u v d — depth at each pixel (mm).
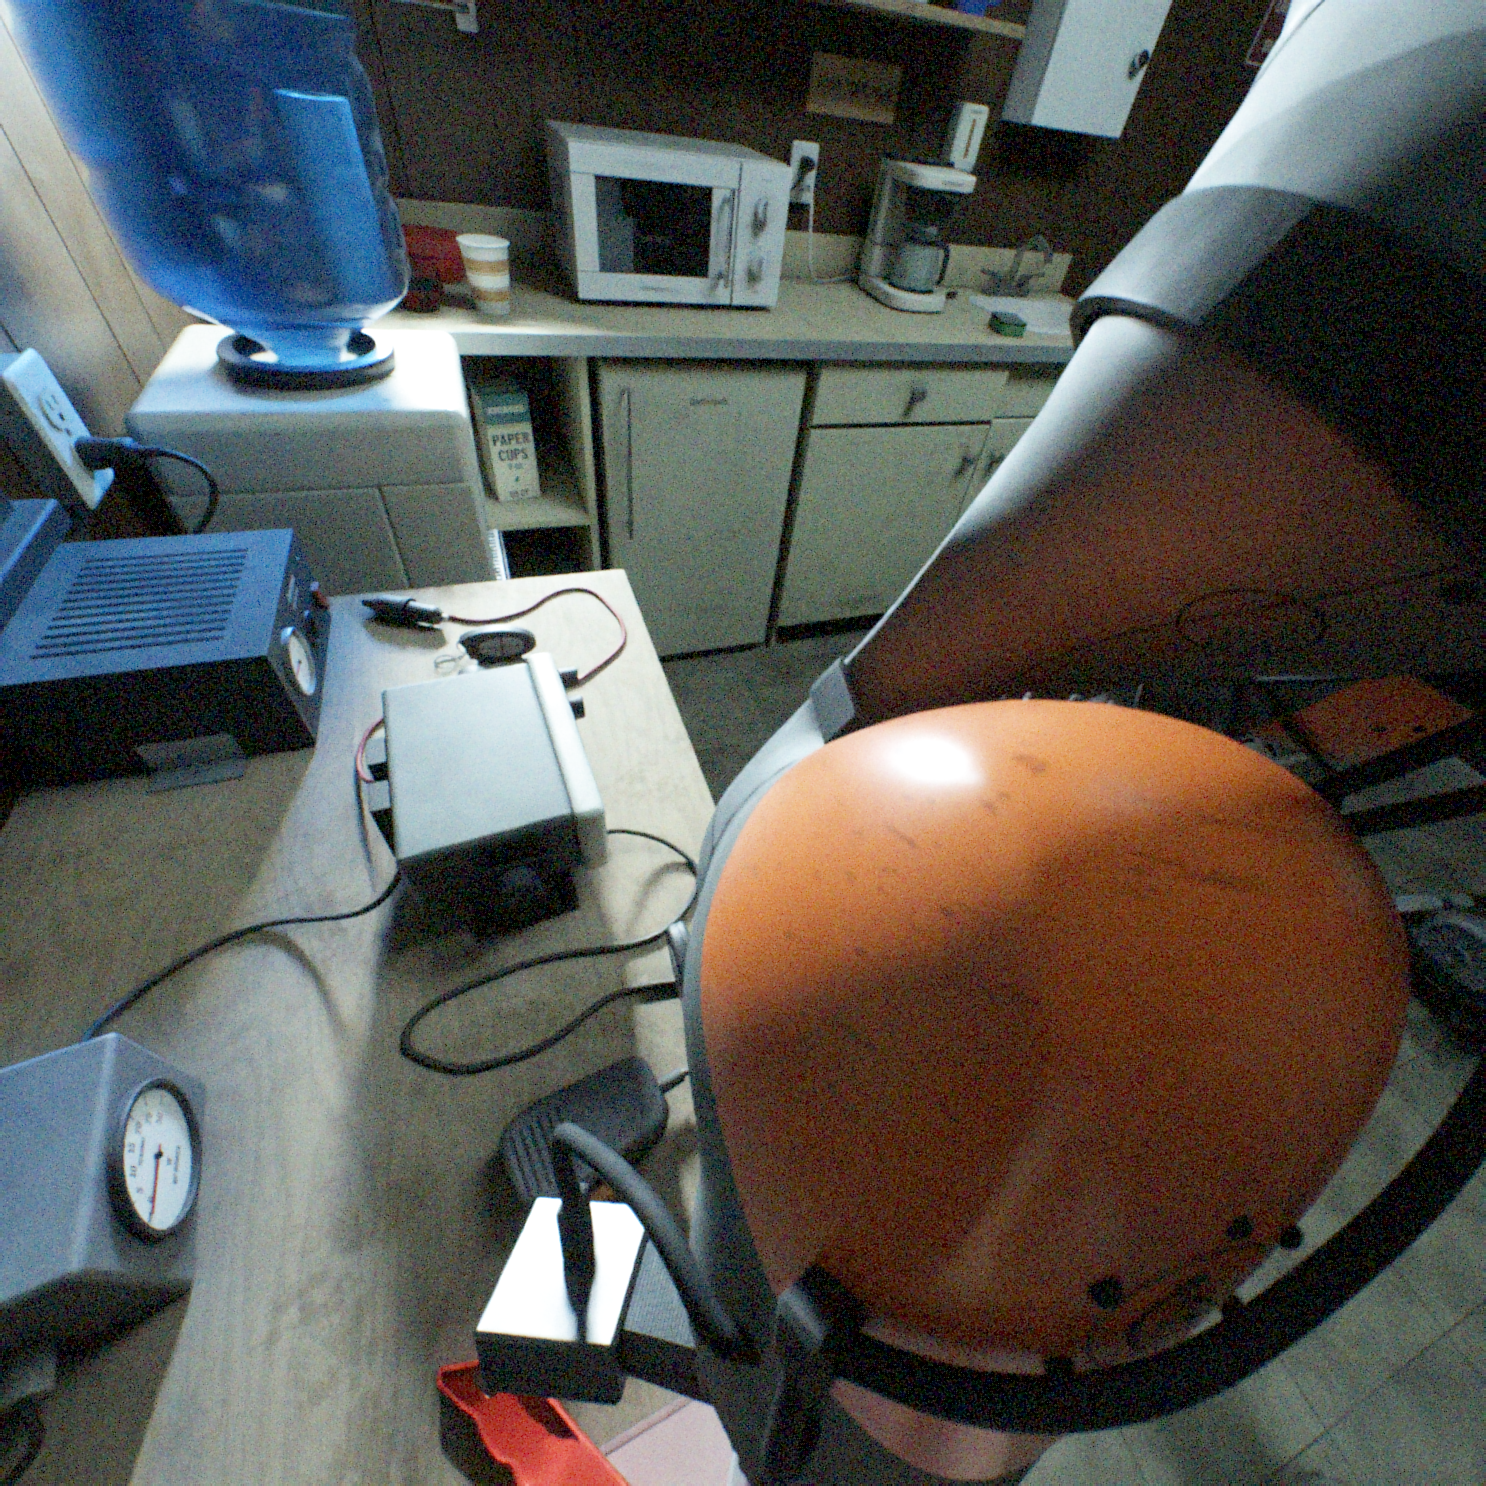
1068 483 150
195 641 463
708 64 1417
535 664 493
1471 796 147
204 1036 380
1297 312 100
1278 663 157
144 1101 305
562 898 464
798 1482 139
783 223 1362
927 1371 100
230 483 707
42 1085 283
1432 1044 1393
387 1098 370
